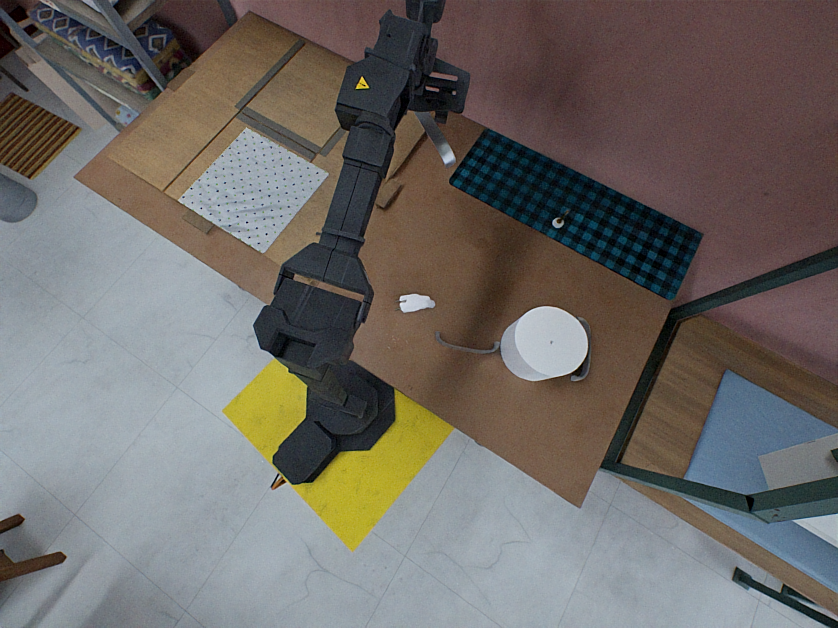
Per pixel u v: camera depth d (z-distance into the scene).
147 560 1.227
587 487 0.600
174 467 1.311
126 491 1.289
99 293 1.507
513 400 0.641
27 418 1.364
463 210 0.752
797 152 0.531
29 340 1.451
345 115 0.331
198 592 1.199
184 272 1.532
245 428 0.709
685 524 1.248
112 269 1.538
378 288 0.704
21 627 1.174
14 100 1.791
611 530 1.244
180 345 1.441
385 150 0.326
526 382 0.650
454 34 0.674
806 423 0.841
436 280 0.708
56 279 1.527
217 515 1.265
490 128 0.814
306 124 0.801
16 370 1.416
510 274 0.710
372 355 0.666
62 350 1.438
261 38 0.876
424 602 1.187
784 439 0.832
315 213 0.736
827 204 0.567
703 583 1.197
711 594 1.188
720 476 0.810
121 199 0.766
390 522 1.255
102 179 0.780
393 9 0.700
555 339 0.573
